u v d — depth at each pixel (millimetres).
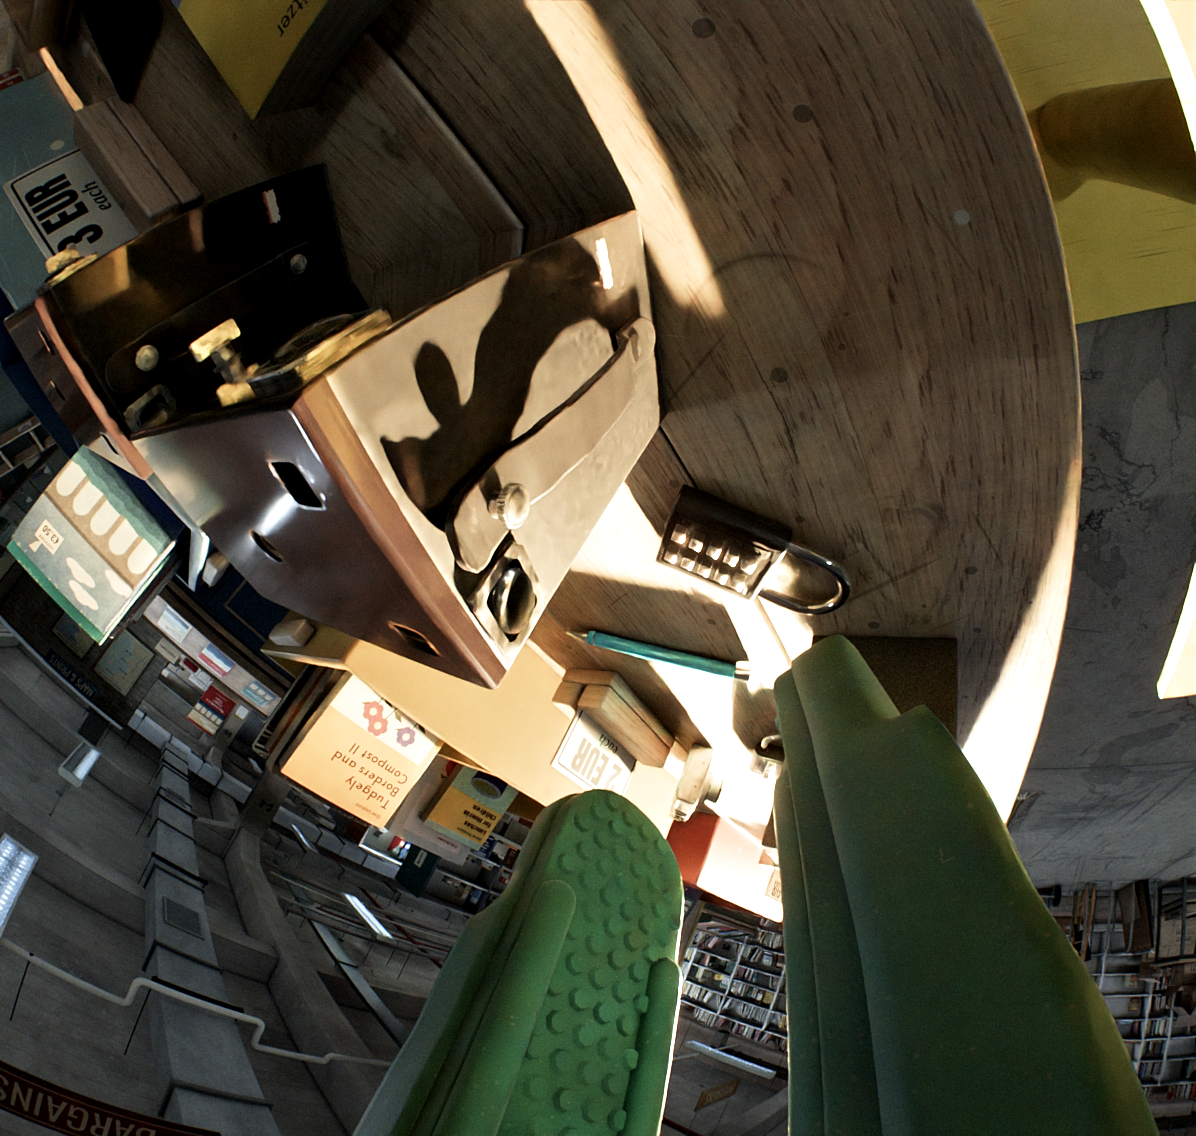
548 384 105
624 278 125
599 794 74
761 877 762
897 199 91
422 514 79
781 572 228
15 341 83
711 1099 2508
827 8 55
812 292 124
